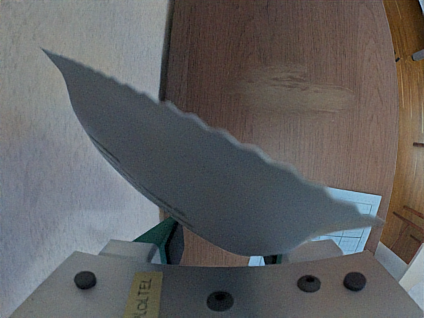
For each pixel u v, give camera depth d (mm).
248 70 318
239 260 366
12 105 82
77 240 152
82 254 51
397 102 294
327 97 311
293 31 300
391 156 310
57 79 119
